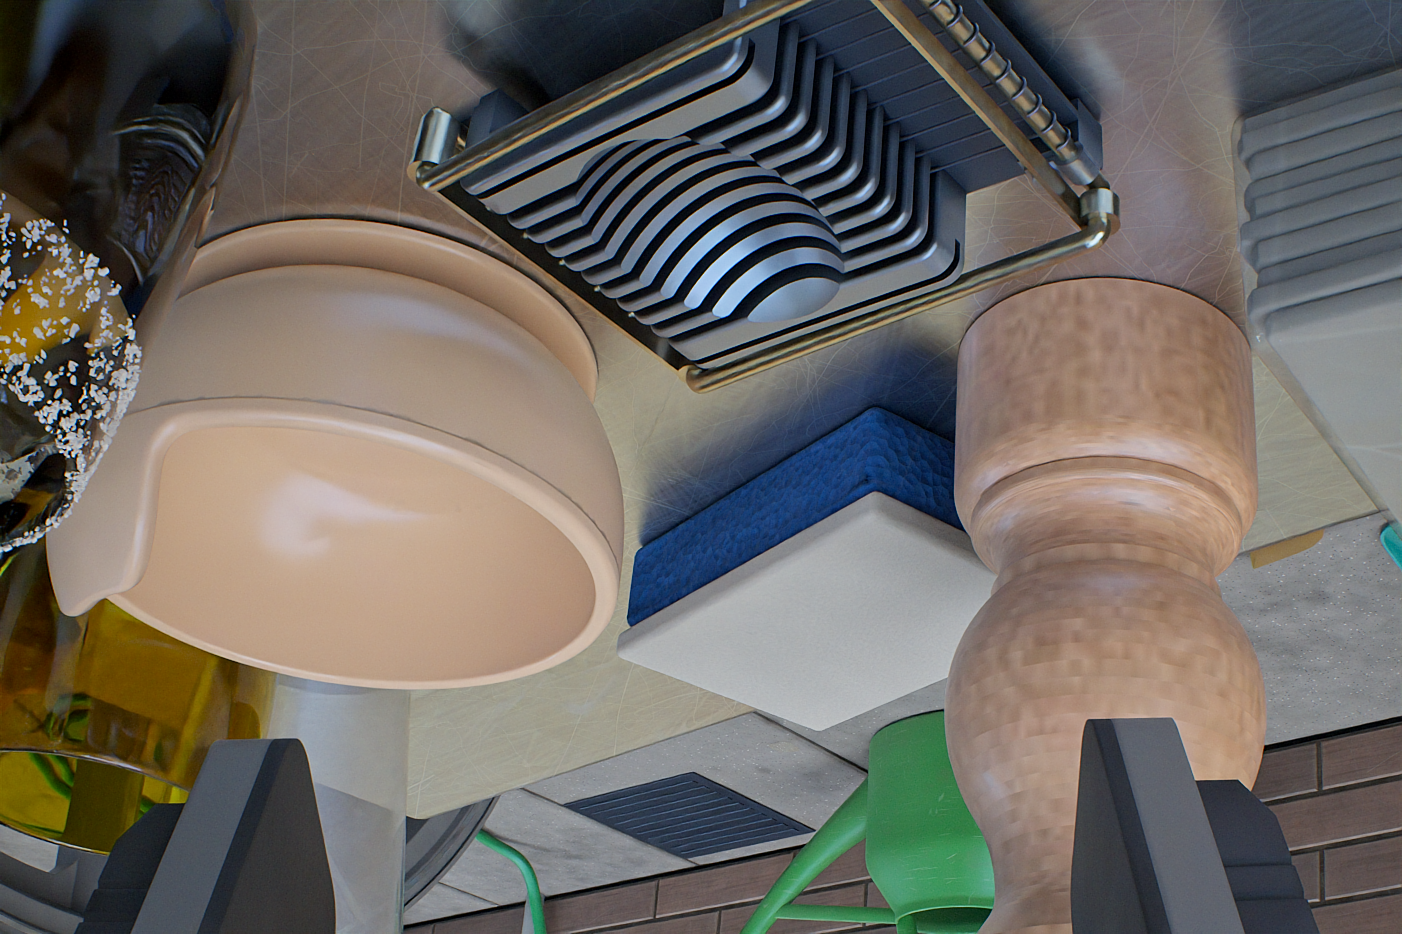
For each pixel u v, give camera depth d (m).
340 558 0.429
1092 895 0.145
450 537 0.427
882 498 0.383
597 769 2.148
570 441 0.348
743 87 0.269
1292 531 0.428
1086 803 0.147
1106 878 0.138
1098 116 0.303
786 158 0.284
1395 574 1.549
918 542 0.390
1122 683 0.314
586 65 0.302
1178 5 0.275
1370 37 0.275
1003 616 0.330
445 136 0.298
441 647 0.424
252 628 0.419
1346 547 1.515
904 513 0.386
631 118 0.277
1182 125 0.302
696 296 0.325
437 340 0.332
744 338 0.332
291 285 0.333
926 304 0.319
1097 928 0.143
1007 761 0.323
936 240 0.305
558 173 0.291
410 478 0.421
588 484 0.352
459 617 0.426
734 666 0.456
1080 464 0.335
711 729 2.008
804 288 0.322
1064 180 0.303
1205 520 0.341
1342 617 1.635
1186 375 0.339
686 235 0.319
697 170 0.307
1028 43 0.288
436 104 0.313
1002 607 0.332
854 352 0.378
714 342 0.334
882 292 0.316
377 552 0.430
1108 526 0.335
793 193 0.305
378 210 0.343
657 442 0.418
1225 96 0.294
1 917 0.813
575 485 0.347
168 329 0.332
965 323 0.365
